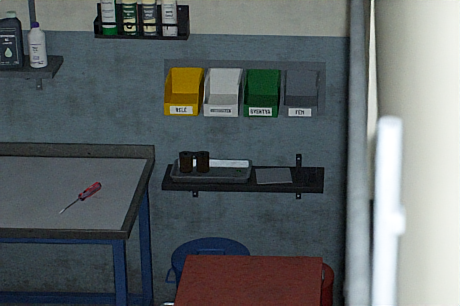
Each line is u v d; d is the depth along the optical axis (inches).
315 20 203.54
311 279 172.66
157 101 209.81
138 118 211.14
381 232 40.10
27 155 213.46
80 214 193.49
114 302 222.26
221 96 207.53
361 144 55.18
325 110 210.08
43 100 210.01
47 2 202.93
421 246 30.61
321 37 204.73
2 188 201.58
